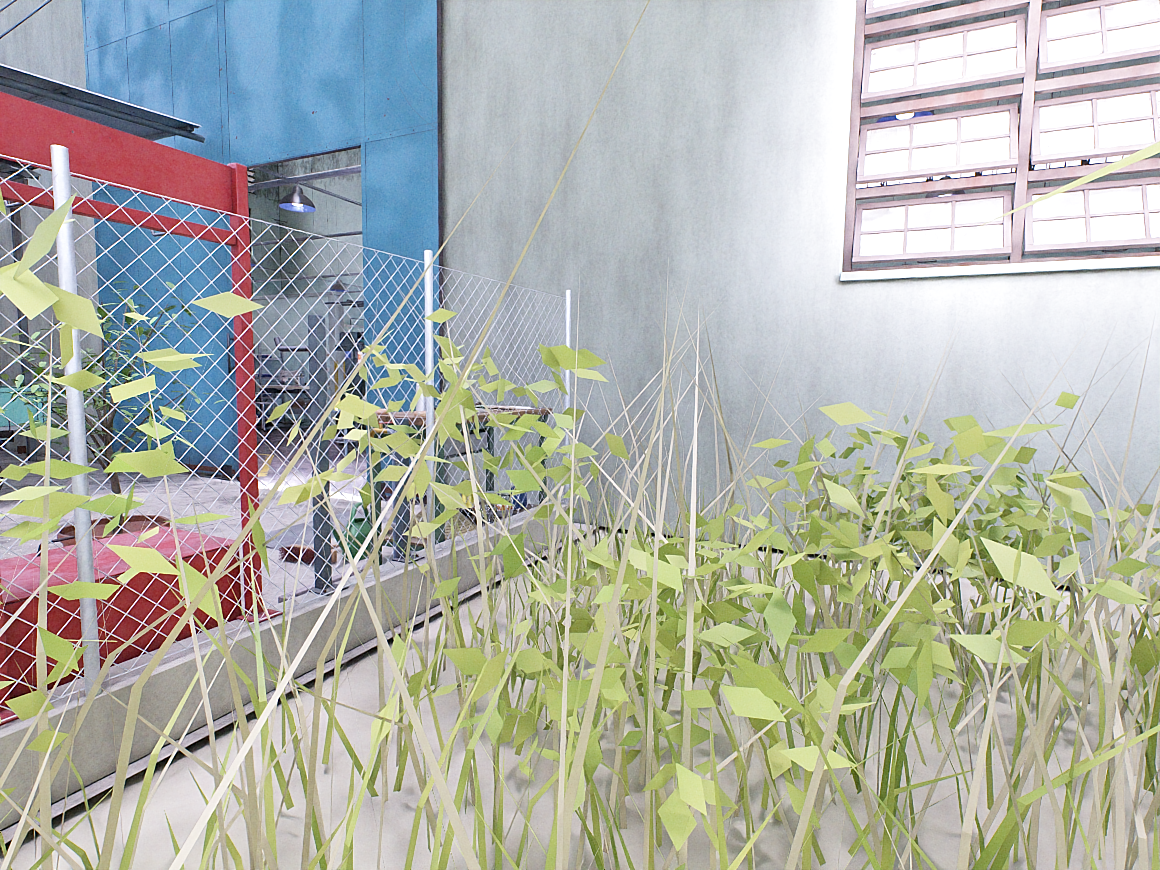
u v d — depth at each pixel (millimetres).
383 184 4759
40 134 1505
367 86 4750
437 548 2915
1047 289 3119
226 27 5352
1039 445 3185
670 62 3833
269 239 19760
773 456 3756
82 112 5027
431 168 4557
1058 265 3061
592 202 4126
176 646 1851
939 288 3318
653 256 3977
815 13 3468
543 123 4233
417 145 4595
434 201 4566
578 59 4089
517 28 4260
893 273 3370
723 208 3766
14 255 6593
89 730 1551
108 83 6118
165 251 5946
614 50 3979
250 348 2011
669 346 3979
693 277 3878
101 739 1577
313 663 2173
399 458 2689
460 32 4456
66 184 1452
